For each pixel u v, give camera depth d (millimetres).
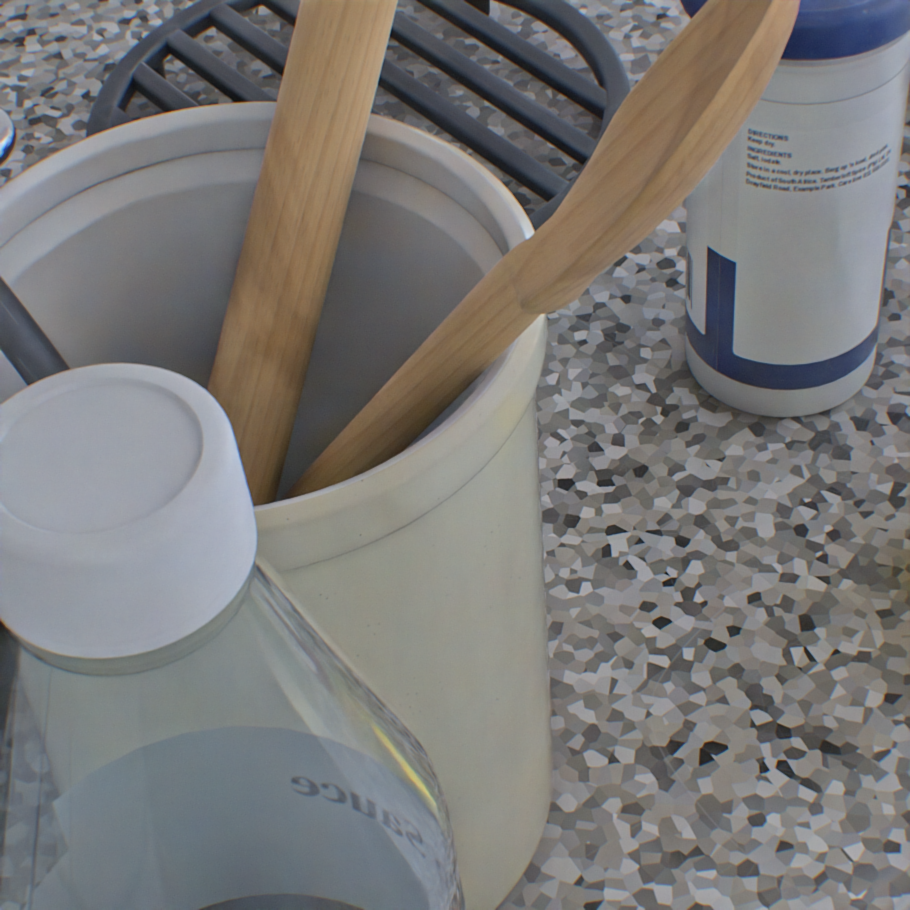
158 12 756
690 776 507
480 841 457
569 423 595
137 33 748
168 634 241
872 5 494
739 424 590
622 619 543
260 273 427
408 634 394
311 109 415
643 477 578
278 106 420
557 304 331
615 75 681
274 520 355
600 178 341
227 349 435
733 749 511
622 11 738
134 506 235
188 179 445
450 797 437
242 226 455
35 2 766
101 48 743
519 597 425
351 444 414
